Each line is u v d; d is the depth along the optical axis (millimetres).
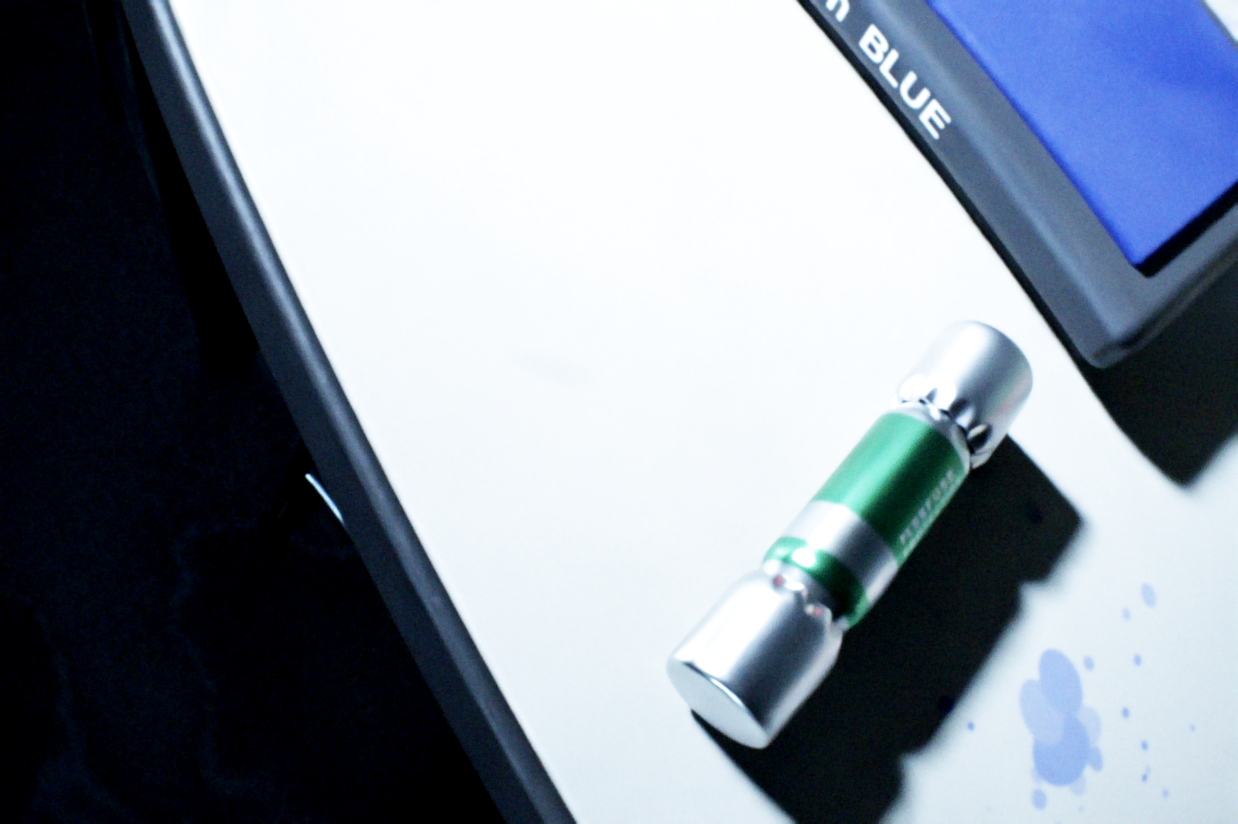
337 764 936
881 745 110
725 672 96
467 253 121
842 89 142
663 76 136
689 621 111
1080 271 124
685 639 102
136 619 938
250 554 988
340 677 966
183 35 124
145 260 1067
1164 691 120
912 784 110
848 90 142
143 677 921
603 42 136
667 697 108
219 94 121
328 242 117
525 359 117
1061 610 121
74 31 1145
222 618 960
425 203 122
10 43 1120
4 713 869
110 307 1040
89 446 985
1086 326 126
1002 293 136
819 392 124
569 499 113
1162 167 131
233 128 120
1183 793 116
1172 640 123
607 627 109
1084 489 128
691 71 137
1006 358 115
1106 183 126
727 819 104
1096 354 127
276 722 937
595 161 129
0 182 1057
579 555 111
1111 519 127
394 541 108
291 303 114
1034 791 112
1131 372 137
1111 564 125
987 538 122
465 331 117
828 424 123
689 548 114
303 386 118
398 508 109
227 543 986
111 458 987
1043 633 120
